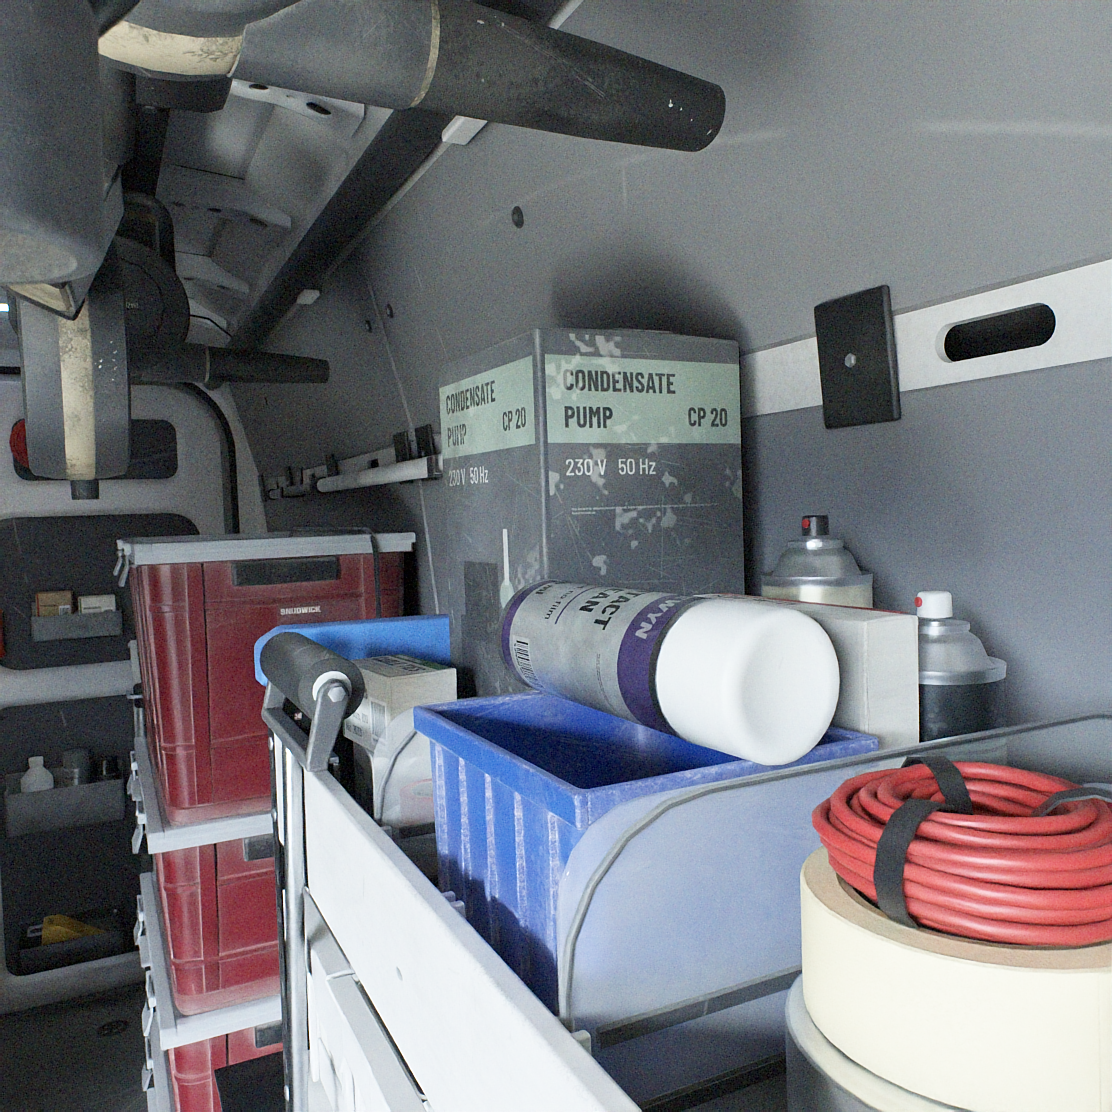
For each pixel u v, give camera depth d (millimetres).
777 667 380
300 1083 651
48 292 701
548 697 546
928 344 572
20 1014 2765
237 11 331
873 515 628
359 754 726
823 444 660
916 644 446
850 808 273
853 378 616
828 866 282
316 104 1169
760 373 715
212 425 2927
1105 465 480
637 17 713
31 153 132
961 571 570
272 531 2826
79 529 2780
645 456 646
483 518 694
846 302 612
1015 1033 219
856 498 639
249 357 1175
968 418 549
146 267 1097
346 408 1775
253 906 1387
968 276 535
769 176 646
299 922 648
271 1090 847
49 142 134
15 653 2718
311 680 577
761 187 655
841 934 246
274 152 1341
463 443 720
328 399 1871
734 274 708
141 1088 2381
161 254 1191
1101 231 464
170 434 2881
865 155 571
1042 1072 218
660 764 561
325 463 2061
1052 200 481
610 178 807
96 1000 2827
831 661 393
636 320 840
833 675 394
